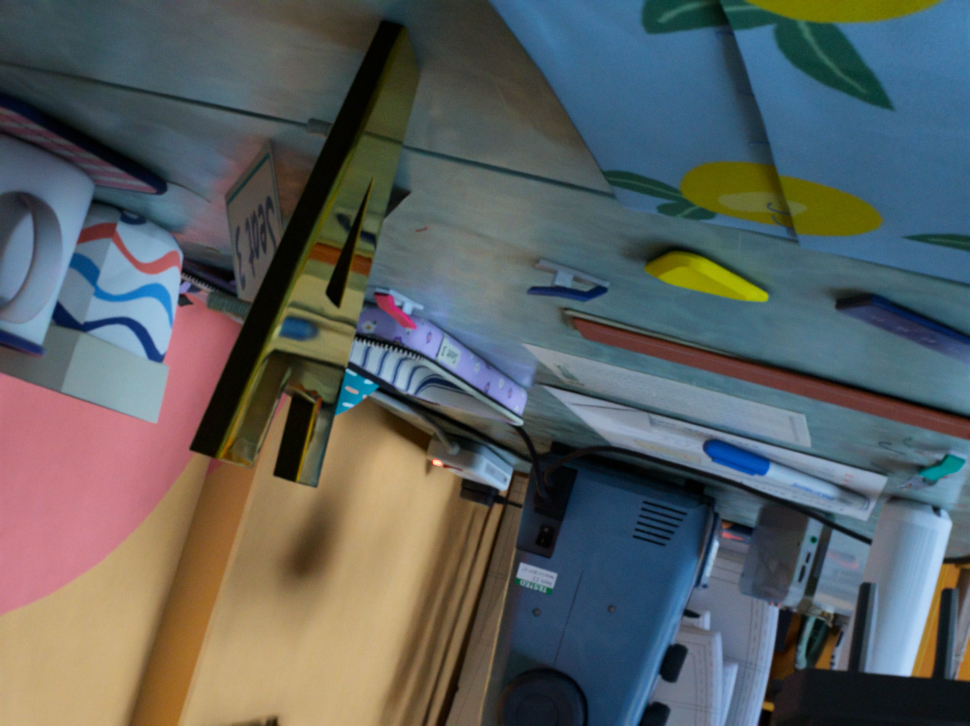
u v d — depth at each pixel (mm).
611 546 1122
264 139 417
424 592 1862
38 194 511
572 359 666
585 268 459
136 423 1023
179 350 1062
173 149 471
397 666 1827
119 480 1020
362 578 1551
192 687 1142
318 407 304
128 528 1055
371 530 1535
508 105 313
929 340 390
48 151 514
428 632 1952
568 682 1091
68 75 412
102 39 357
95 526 1000
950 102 203
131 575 1081
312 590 1386
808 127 232
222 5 301
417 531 1736
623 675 1099
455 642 2158
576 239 422
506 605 1138
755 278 399
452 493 1865
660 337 532
